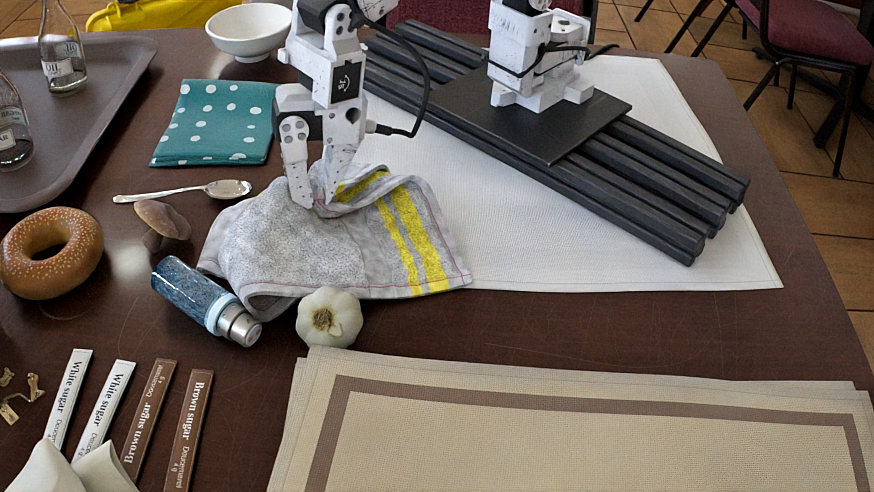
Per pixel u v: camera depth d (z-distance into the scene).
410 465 0.419
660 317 0.556
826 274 0.603
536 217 0.638
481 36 0.906
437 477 0.414
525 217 0.637
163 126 0.723
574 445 0.434
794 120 2.362
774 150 2.189
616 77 0.846
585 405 0.457
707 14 3.043
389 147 0.706
